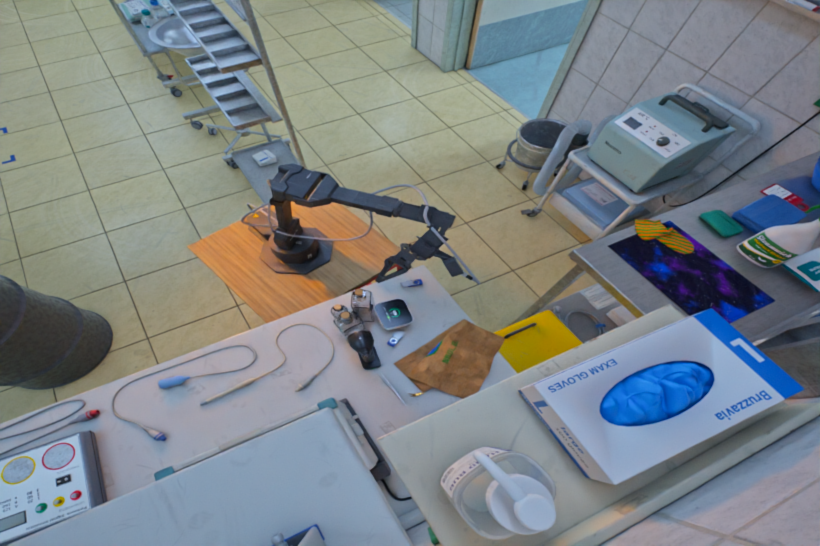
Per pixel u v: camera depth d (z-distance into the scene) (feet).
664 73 5.495
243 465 1.018
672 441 1.296
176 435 2.883
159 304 6.557
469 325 3.198
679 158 4.752
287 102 9.176
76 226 7.383
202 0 5.154
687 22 4.937
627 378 1.415
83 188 7.858
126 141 8.537
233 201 7.675
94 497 2.571
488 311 6.470
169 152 8.361
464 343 3.173
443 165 8.138
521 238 7.204
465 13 8.417
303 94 9.322
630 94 6.074
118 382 3.080
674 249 3.674
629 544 1.155
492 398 1.567
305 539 0.836
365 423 2.920
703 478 1.311
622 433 1.309
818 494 0.990
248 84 5.615
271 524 0.953
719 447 1.441
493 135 8.586
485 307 6.507
